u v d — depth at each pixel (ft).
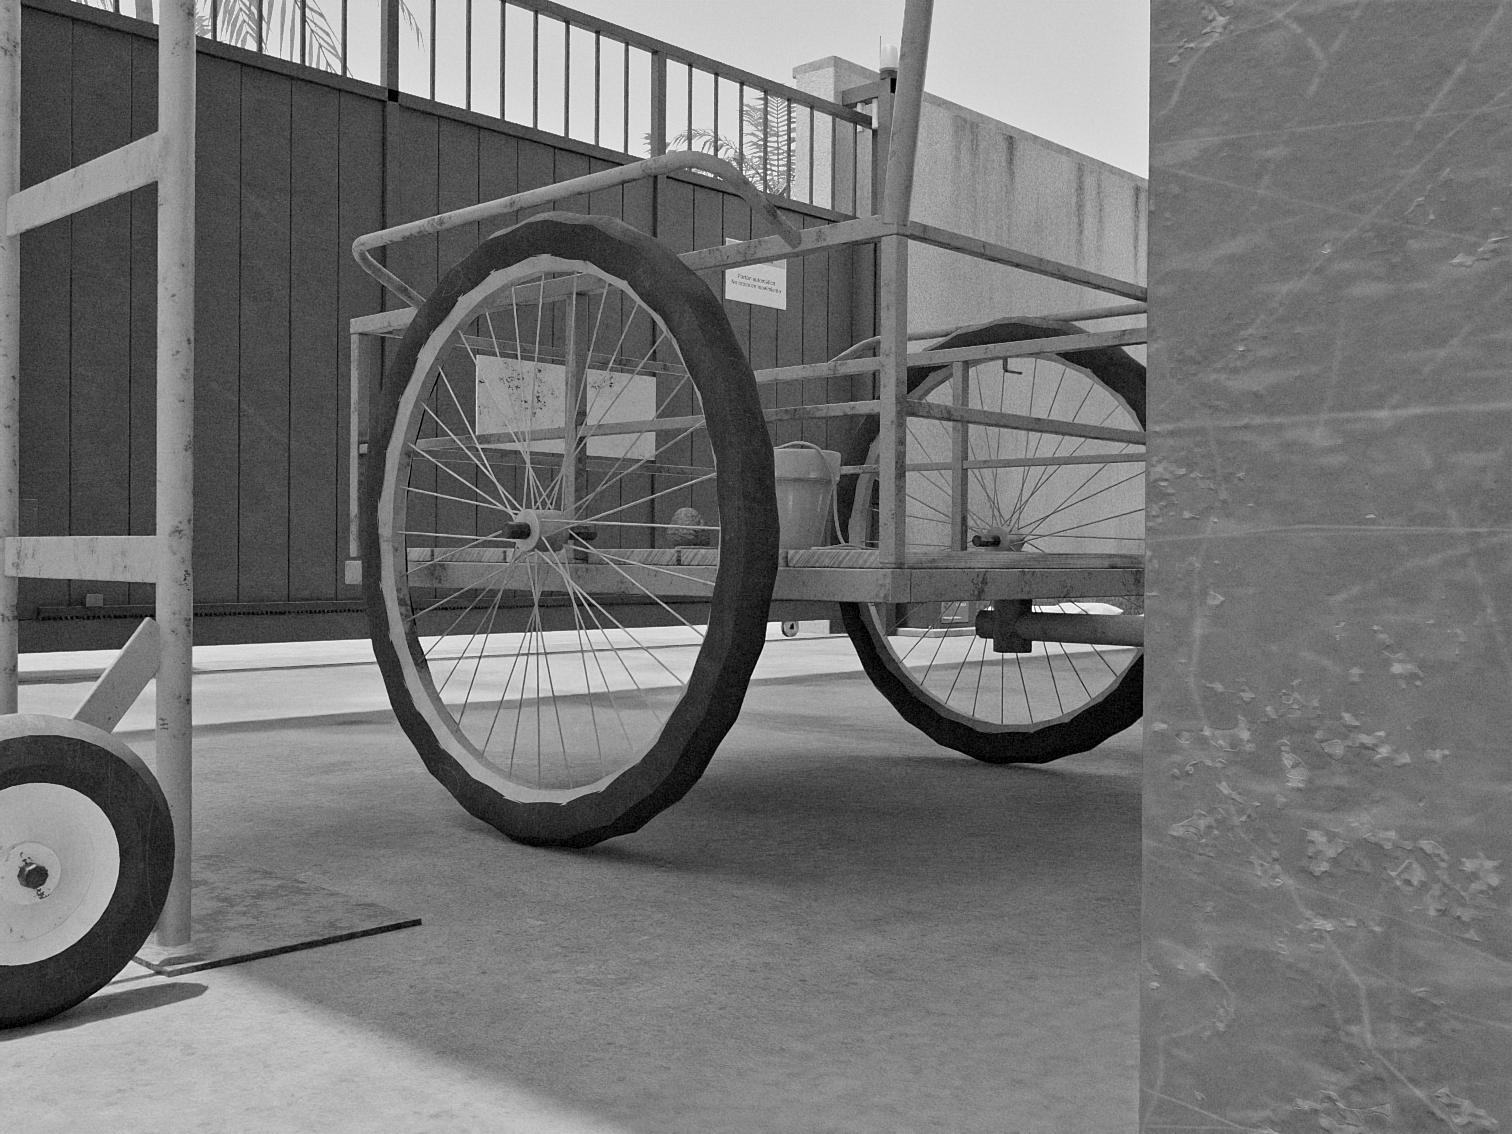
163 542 3.433
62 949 3.079
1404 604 0.564
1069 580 4.874
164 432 3.431
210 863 4.568
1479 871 0.545
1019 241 21.529
